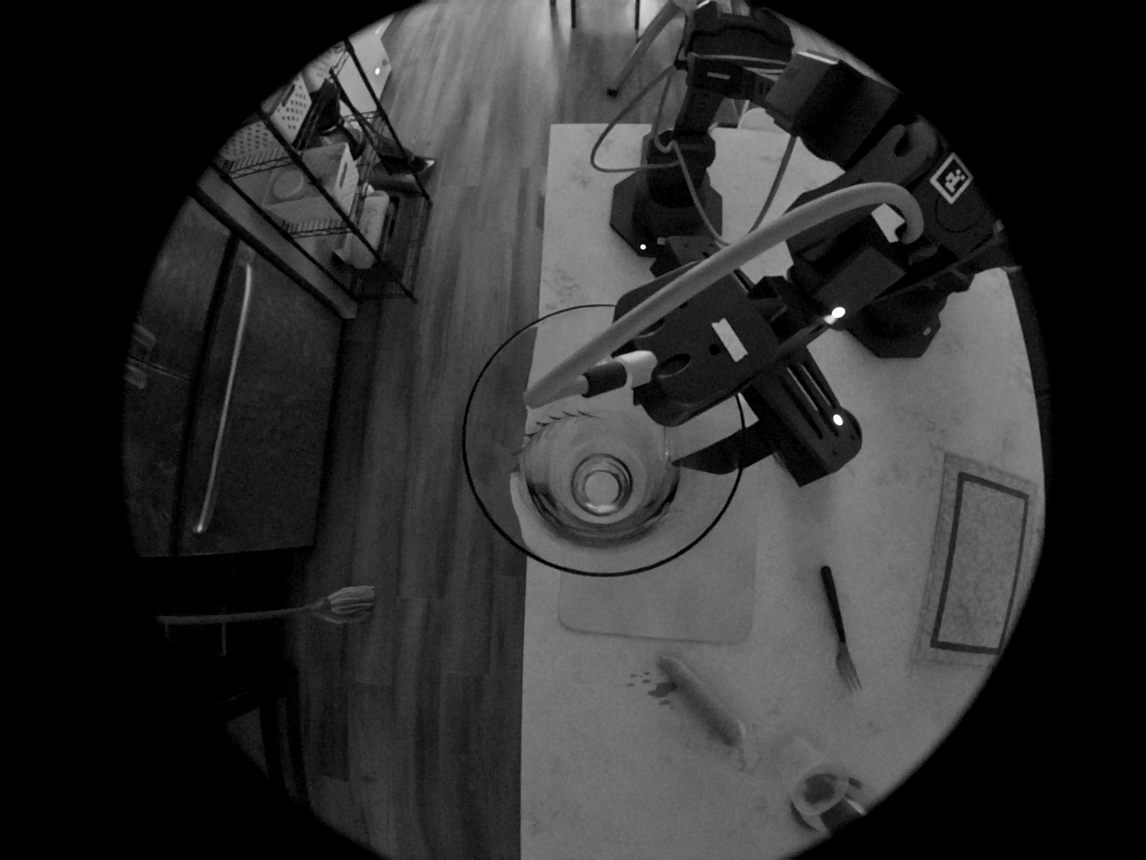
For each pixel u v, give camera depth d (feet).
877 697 1.876
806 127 0.532
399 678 4.751
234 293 3.400
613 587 2.014
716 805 1.809
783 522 2.053
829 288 0.550
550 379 0.343
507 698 4.690
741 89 0.911
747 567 2.013
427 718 4.659
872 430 2.123
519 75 6.382
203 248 2.954
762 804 1.800
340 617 4.399
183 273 2.775
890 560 1.999
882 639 1.929
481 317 5.555
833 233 0.492
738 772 1.838
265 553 4.166
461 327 5.537
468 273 5.682
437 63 6.531
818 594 1.983
